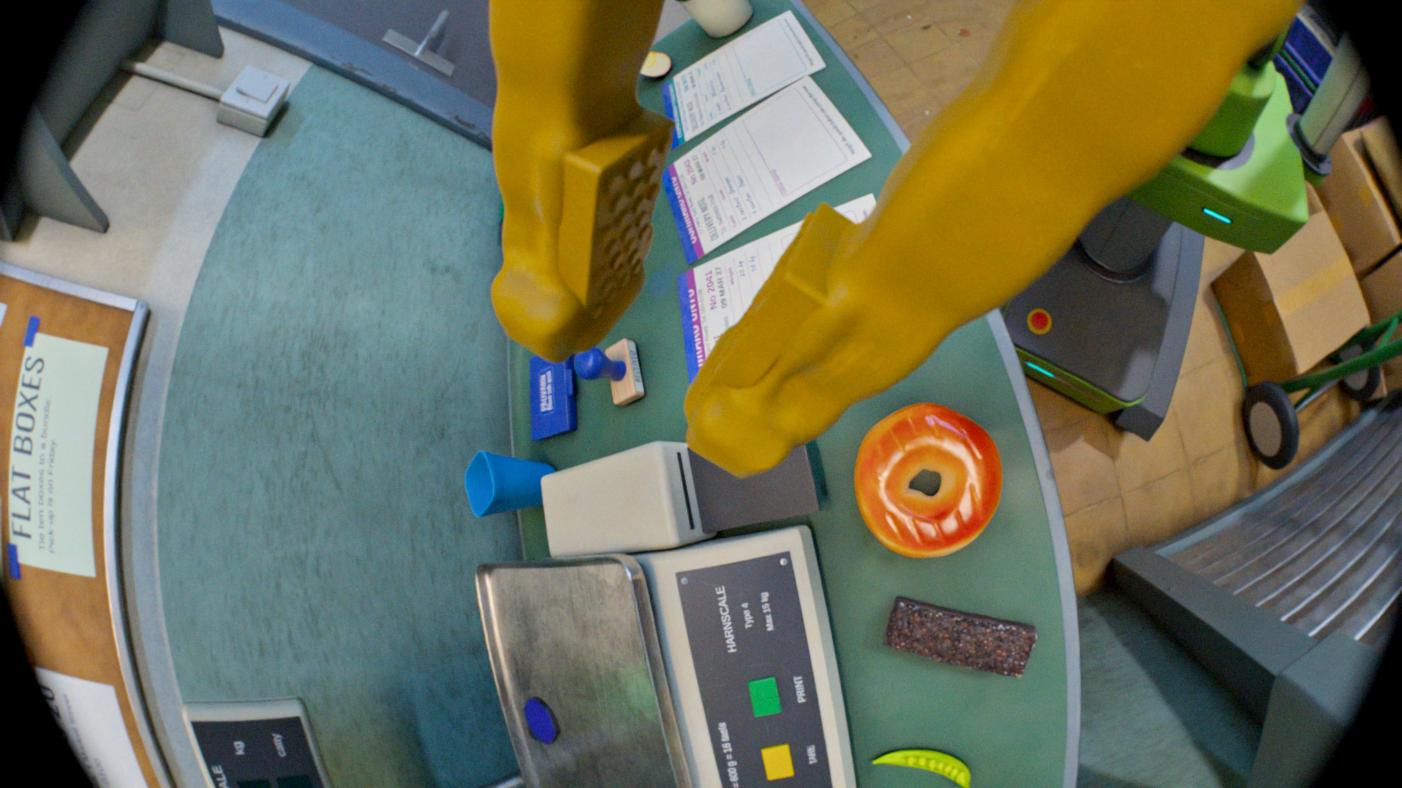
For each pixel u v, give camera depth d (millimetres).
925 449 243
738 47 442
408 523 409
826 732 235
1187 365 558
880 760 233
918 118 1014
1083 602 601
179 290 210
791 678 251
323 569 302
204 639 155
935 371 280
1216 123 145
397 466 421
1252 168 145
